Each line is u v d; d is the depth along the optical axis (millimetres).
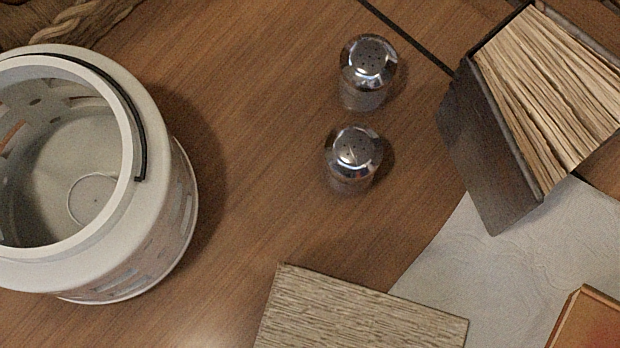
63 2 690
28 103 595
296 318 626
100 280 522
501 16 723
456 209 662
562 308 647
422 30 688
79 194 642
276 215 666
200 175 672
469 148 606
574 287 651
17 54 522
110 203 482
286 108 680
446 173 668
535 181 515
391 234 661
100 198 641
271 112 680
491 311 649
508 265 655
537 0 534
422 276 654
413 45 686
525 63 532
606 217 659
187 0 697
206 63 688
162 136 513
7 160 631
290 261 659
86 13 628
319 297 628
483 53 534
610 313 622
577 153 522
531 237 658
